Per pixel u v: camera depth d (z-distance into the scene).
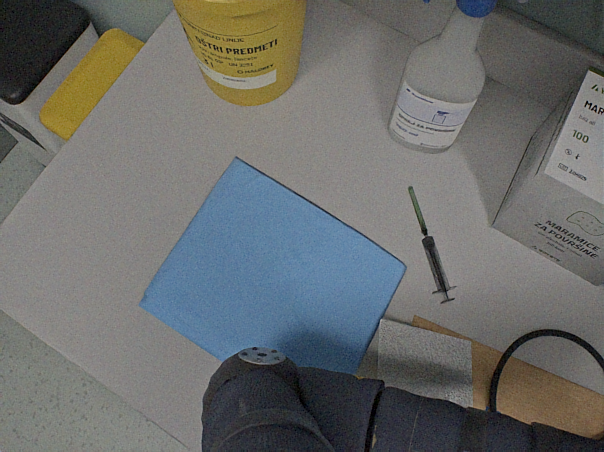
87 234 0.561
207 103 0.619
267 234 0.557
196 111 0.615
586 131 0.457
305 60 0.640
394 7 0.625
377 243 0.558
